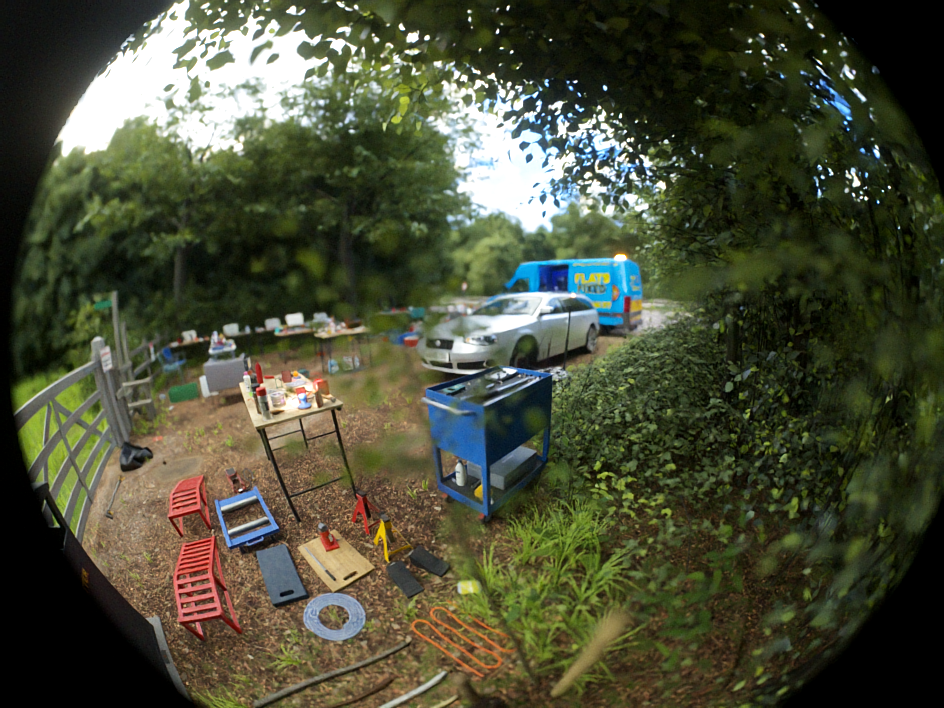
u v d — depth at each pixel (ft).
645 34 2.372
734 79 1.306
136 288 18.461
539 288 34.677
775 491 2.922
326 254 36.079
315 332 31.051
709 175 3.640
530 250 150.080
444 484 1.809
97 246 9.683
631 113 4.300
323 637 2.217
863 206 1.890
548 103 3.736
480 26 2.346
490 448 5.055
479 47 1.893
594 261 28.817
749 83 2.194
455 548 1.248
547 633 2.586
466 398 1.876
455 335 1.971
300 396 5.177
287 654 1.552
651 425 4.931
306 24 0.758
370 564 4.064
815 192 2.744
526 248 150.639
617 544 4.272
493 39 2.698
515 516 5.719
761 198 3.118
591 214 113.811
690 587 2.797
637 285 29.863
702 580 2.373
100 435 3.176
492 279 127.801
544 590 3.424
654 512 3.817
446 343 15.233
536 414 1.594
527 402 5.853
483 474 5.084
